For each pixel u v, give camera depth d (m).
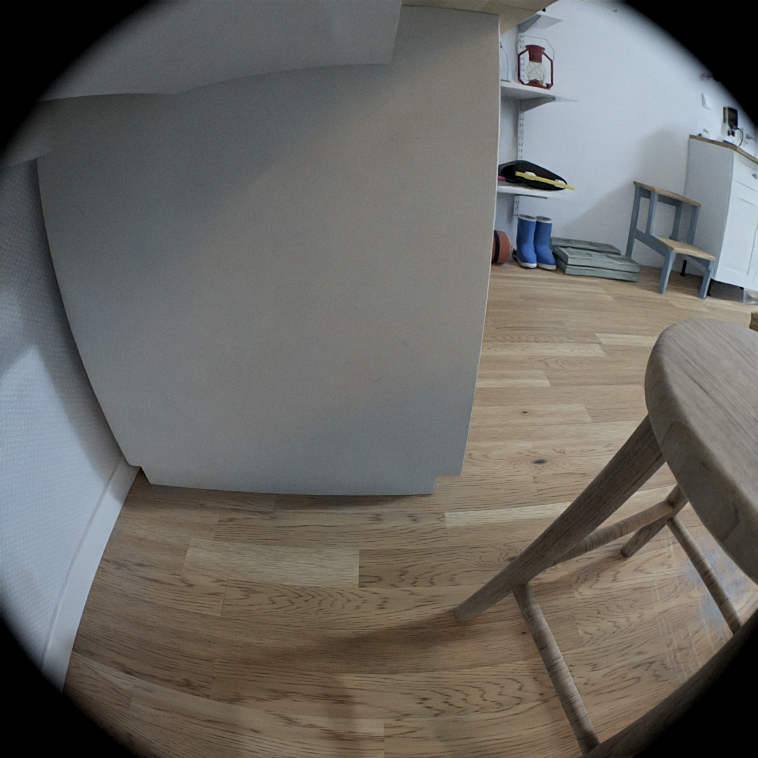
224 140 0.361
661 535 0.576
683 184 1.567
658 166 1.534
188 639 0.451
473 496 0.691
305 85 0.331
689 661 0.361
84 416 0.560
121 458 0.664
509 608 0.510
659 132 1.418
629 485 0.253
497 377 0.983
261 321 0.493
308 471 0.646
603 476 0.275
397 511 0.669
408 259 0.451
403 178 0.397
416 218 0.423
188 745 0.307
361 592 0.543
